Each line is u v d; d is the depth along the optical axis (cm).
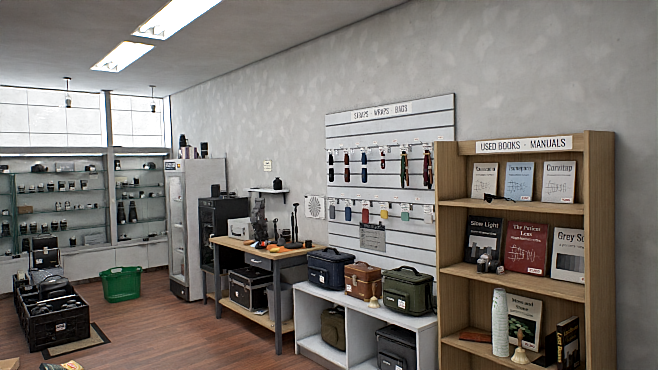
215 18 313.4
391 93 305.6
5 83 531.2
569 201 212.6
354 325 298.3
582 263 208.1
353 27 332.5
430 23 277.5
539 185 227.8
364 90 326.3
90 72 479.4
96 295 522.2
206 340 376.6
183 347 363.9
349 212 331.2
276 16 312.2
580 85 211.9
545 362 209.5
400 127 297.4
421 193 286.0
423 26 281.8
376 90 316.7
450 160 249.9
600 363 192.8
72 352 362.6
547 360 210.6
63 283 427.1
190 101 584.3
